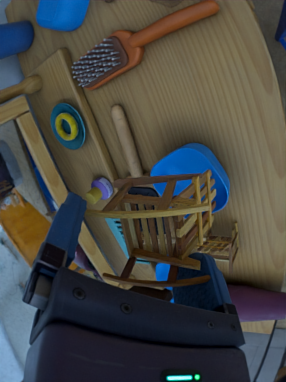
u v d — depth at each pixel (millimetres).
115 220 467
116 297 76
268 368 1401
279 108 222
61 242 88
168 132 326
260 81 217
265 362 1483
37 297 70
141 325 71
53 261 78
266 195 295
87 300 68
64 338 52
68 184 497
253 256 366
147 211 120
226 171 311
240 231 354
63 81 339
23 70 402
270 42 715
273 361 1443
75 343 52
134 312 74
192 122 298
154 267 515
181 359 65
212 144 300
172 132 323
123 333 65
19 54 380
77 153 422
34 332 73
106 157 401
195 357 68
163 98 299
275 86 209
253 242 351
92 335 58
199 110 282
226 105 259
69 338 53
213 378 62
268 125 242
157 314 79
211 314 94
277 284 369
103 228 520
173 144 333
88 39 293
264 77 211
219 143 294
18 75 419
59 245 87
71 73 331
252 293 365
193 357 68
